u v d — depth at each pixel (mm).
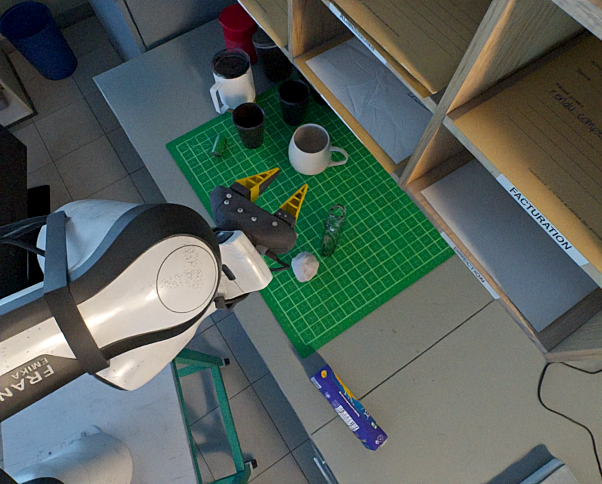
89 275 220
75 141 1956
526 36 301
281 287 767
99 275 222
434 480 649
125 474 734
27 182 1877
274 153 876
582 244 291
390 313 749
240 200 461
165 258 240
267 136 892
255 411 1501
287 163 866
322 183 847
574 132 326
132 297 232
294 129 898
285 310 751
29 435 780
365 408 690
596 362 710
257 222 445
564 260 435
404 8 376
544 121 330
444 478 650
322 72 531
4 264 1448
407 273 773
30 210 1801
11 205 1648
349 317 744
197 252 256
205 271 262
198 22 1068
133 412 792
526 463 655
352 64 536
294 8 474
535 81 346
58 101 2048
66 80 2098
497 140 324
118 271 227
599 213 299
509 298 421
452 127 346
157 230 242
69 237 275
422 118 502
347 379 708
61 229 266
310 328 739
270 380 1540
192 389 1533
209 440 1468
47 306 206
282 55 865
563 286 424
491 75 328
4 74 1820
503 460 657
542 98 339
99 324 224
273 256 442
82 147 1942
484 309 748
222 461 1442
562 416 679
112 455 723
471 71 296
